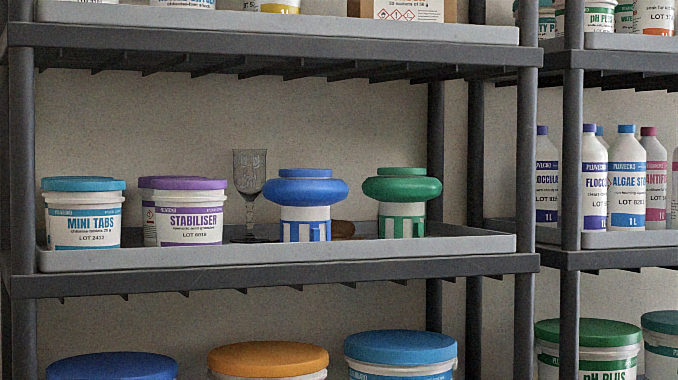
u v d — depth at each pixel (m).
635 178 2.040
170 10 1.569
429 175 2.189
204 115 2.031
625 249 1.922
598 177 1.968
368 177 1.967
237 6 2.046
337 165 2.147
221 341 2.067
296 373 1.734
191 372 2.046
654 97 2.460
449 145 2.248
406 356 1.854
